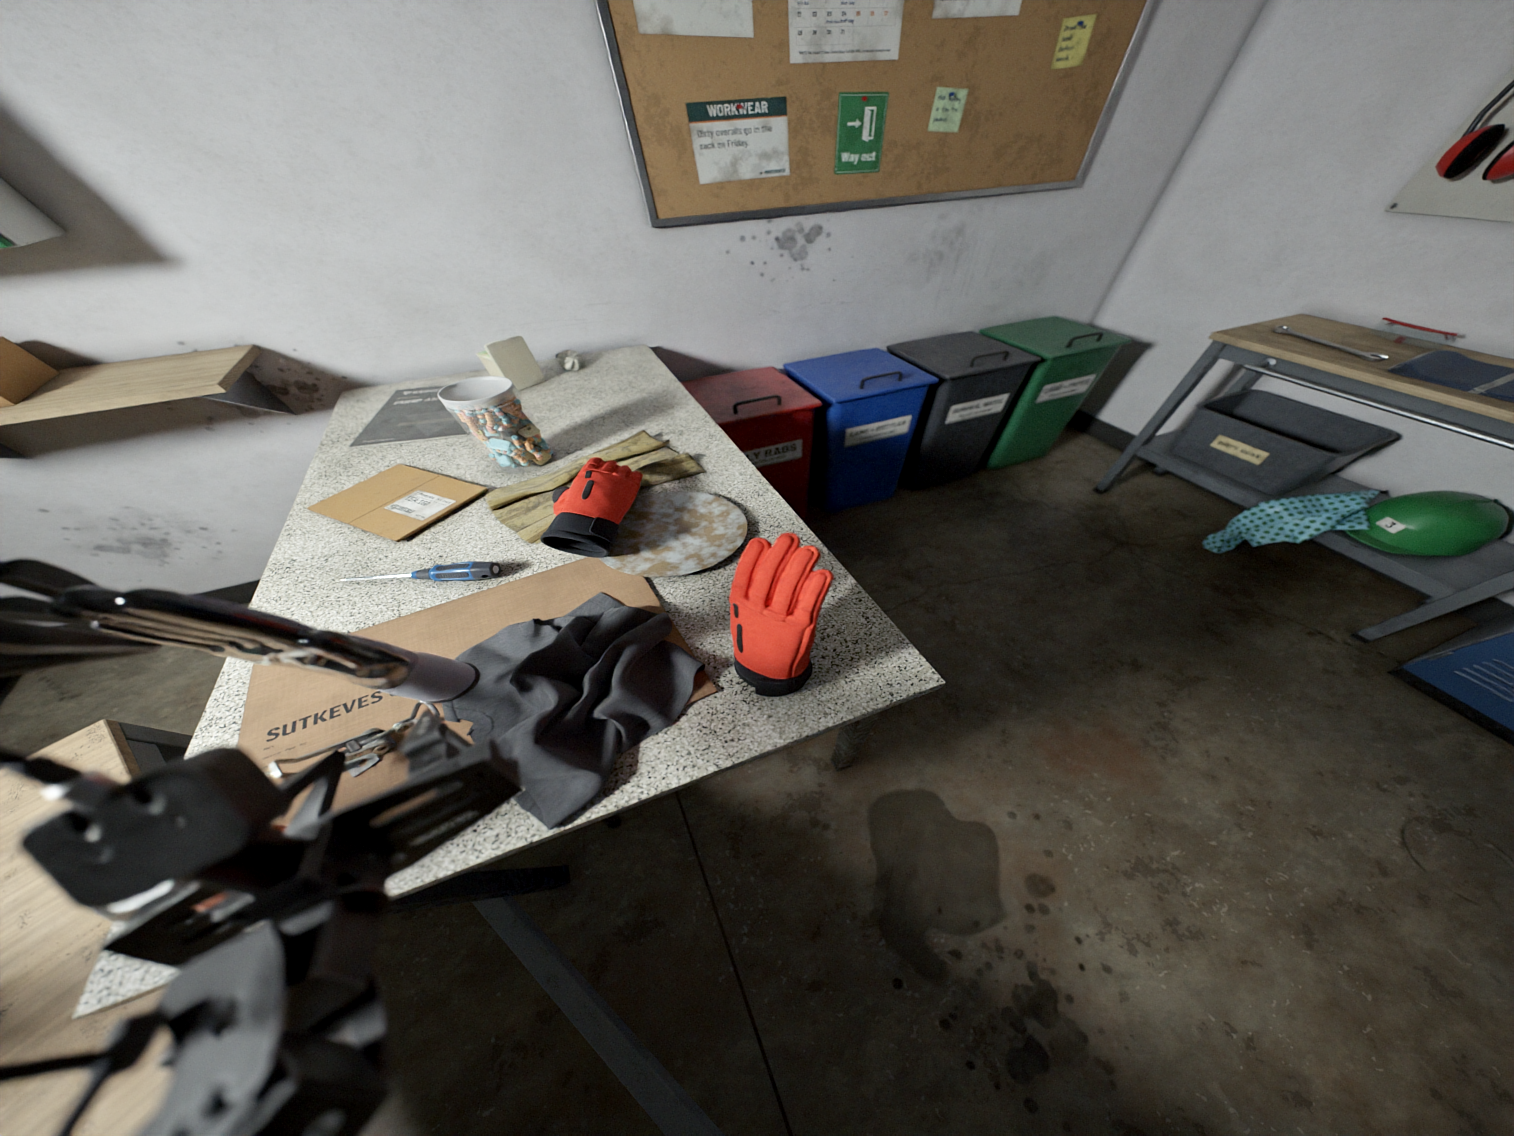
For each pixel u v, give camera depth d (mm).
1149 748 1070
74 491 1084
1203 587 1416
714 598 585
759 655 426
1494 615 1259
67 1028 366
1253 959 803
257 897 183
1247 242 1375
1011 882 893
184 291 889
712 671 508
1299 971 790
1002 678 1212
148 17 660
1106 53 1112
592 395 1033
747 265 1219
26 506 1074
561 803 405
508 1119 699
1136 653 1254
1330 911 847
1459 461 1202
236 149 779
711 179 1032
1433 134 1039
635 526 681
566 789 415
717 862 932
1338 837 931
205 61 704
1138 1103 692
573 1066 736
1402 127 1069
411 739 271
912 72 1008
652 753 444
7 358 815
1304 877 885
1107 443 2023
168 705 1229
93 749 534
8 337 855
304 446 1185
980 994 782
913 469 1741
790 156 1050
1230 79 1268
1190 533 1594
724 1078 722
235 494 1218
